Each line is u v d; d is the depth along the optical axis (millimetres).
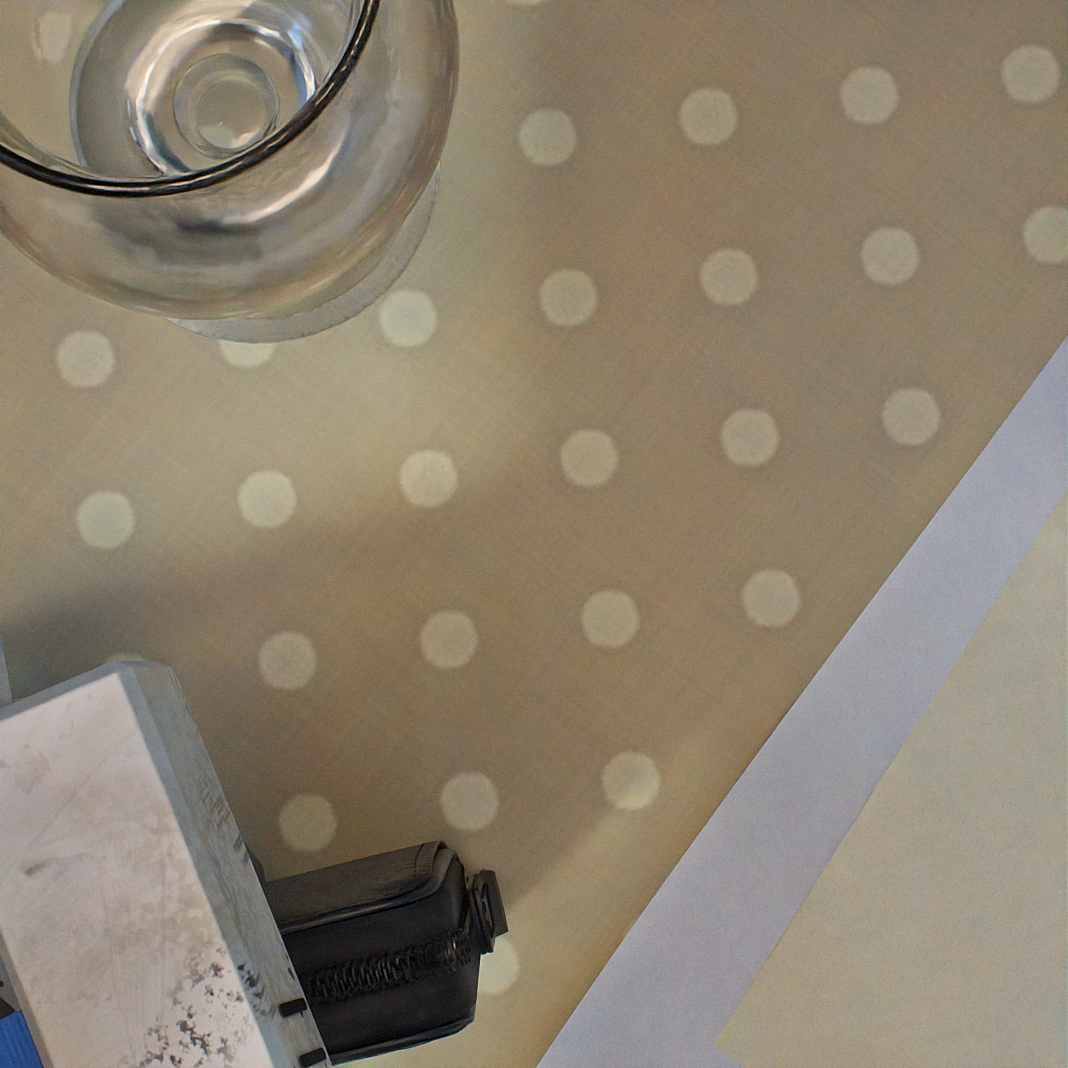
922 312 575
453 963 477
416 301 575
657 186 576
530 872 571
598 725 572
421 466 574
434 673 572
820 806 571
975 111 576
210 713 572
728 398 574
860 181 576
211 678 572
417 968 473
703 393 574
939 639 572
